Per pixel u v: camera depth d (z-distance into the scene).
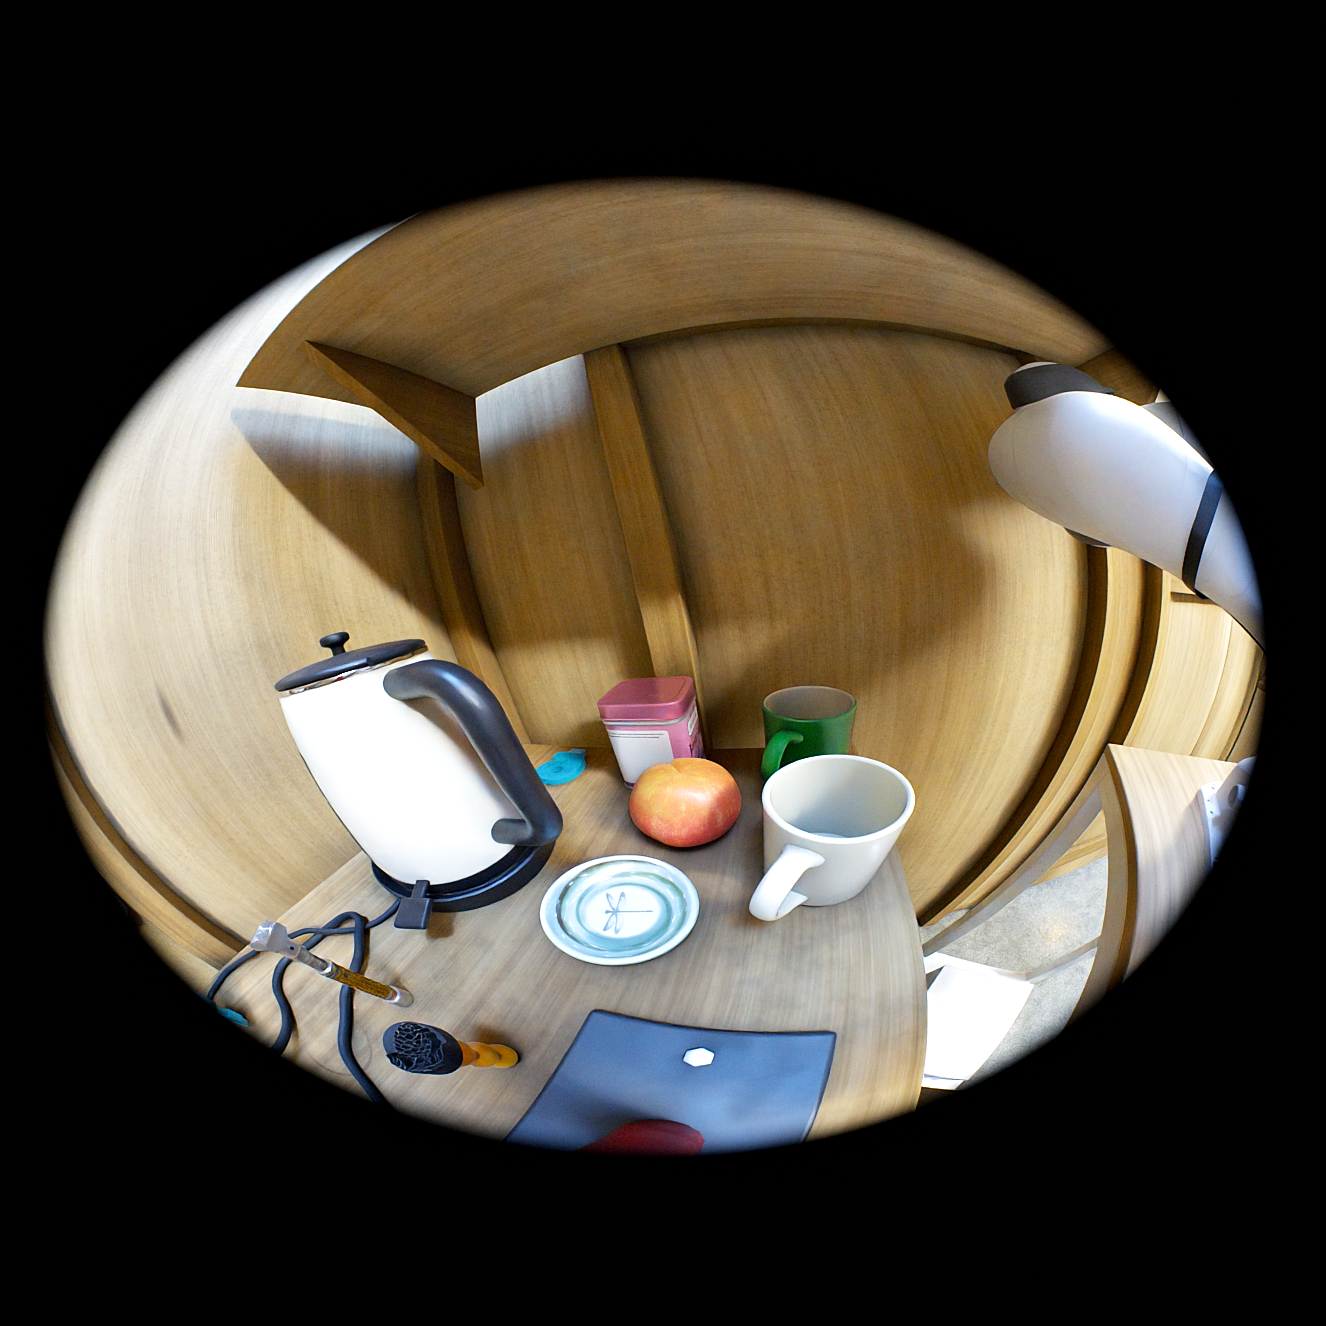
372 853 0.146
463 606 0.408
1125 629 0.177
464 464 0.285
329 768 0.130
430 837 0.157
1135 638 0.168
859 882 0.126
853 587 0.310
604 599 0.389
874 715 0.357
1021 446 0.074
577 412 0.295
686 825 0.193
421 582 0.382
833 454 0.255
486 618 0.445
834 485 0.270
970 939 0.348
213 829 0.091
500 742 0.147
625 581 0.373
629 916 0.152
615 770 0.353
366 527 0.289
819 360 0.197
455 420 0.253
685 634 0.341
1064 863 0.307
